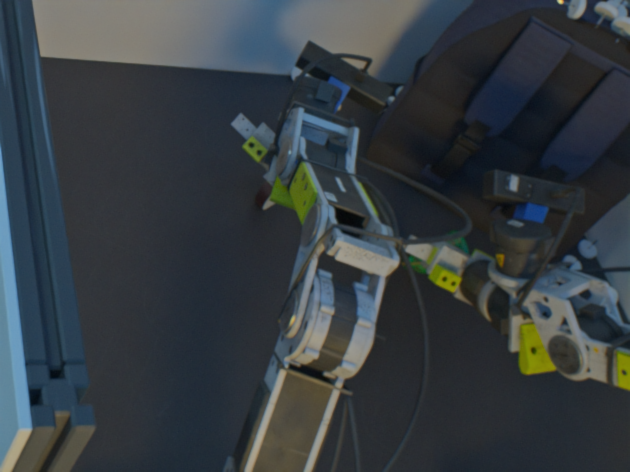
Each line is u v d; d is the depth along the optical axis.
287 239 1.504
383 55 1.720
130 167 1.516
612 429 1.435
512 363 1.464
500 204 1.560
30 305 0.470
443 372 1.425
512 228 1.191
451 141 1.538
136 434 1.255
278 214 1.530
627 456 1.413
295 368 1.029
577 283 1.154
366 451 1.318
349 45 1.689
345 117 1.696
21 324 0.464
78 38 1.592
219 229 1.485
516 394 1.432
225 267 1.445
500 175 1.212
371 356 1.412
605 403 1.460
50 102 1.557
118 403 1.275
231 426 1.293
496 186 1.208
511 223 1.204
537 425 1.408
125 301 1.370
